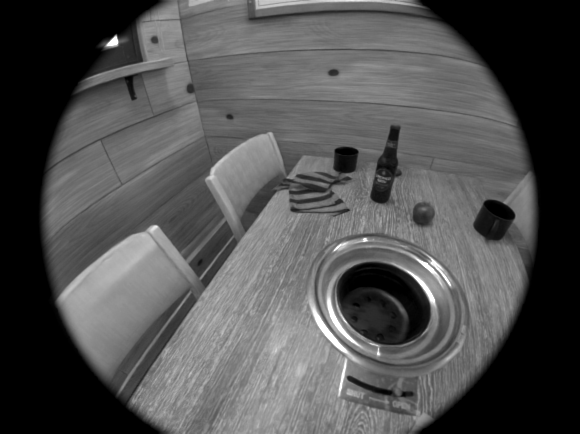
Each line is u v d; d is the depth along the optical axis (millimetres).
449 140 758
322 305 433
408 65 667
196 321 403
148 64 674
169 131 912
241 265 508
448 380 295
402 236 558
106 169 686
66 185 565
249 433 264
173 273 486
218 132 1093
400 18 588
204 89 972
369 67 714
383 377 313
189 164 1069
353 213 642
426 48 615
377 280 566
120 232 779
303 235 578
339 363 337
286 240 566
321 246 544
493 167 751
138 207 840
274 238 574
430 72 654
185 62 899
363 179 796
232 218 666
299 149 1001
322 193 726
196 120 1051
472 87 626
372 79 734
